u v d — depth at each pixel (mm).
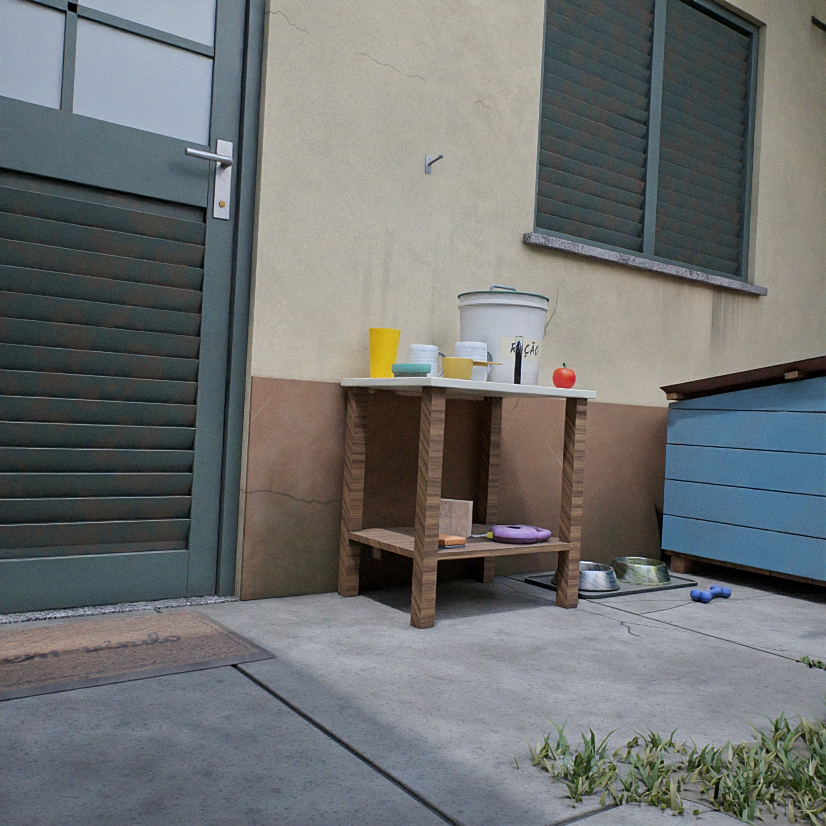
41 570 1756
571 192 2665
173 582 1926
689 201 3029
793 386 2347
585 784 1040
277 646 1605
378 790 1012
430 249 2279
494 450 2336
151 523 1892
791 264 3348
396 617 1883
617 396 2748
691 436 2622
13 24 1711
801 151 3370
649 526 2843
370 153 2157
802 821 985
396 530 2127
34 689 1284
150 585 1894
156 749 1099
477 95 2364
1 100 1689
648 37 2881
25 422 1730
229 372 1984
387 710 1288
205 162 1946
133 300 1869
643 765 1125
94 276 1822
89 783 992
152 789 985
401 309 2227
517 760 1123
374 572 2182
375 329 2066
